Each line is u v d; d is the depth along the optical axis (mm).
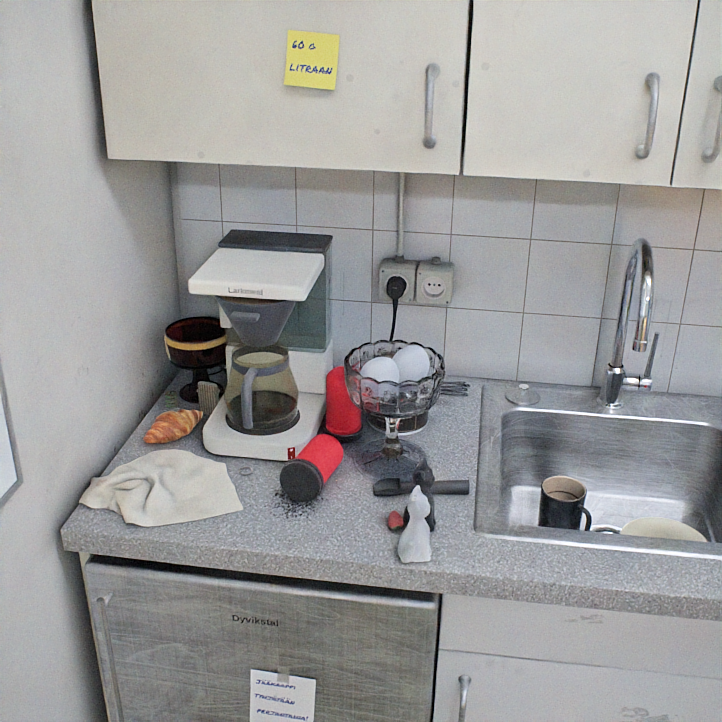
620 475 1681
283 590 1293
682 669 1295
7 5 1077
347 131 1282
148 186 1588
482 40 1199
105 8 1255
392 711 1366
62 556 1355
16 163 1133
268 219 1696
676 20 1150
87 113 1323
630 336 1689
